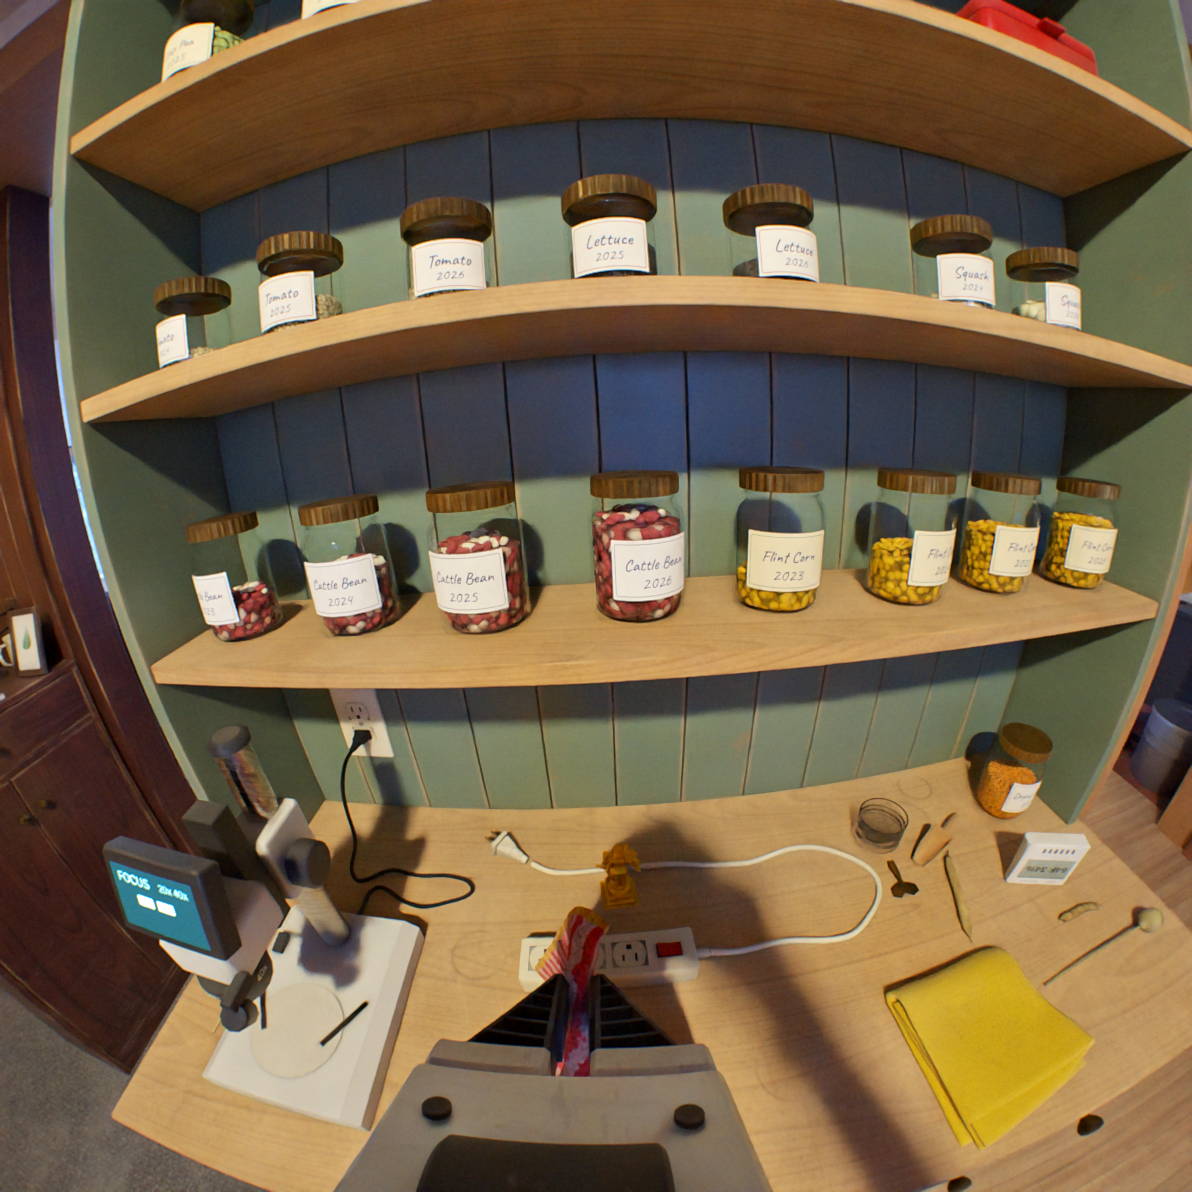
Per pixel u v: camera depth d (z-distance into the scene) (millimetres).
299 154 320
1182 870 802
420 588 514
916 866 444
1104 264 304
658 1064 79
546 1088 68
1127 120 167
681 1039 314
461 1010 349
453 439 459
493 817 612
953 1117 188
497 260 399
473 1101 63
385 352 317
